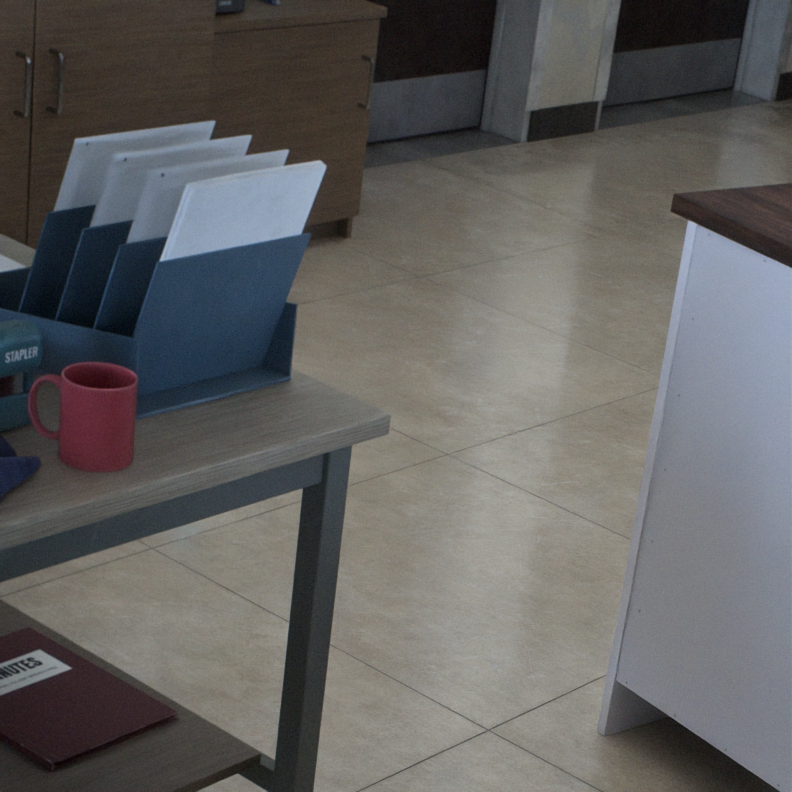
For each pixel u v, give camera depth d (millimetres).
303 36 5277
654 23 7415
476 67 6777
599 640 3914
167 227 2514
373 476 4396
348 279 5437
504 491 4433
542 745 3553
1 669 2976
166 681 3545
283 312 2690
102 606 3735
